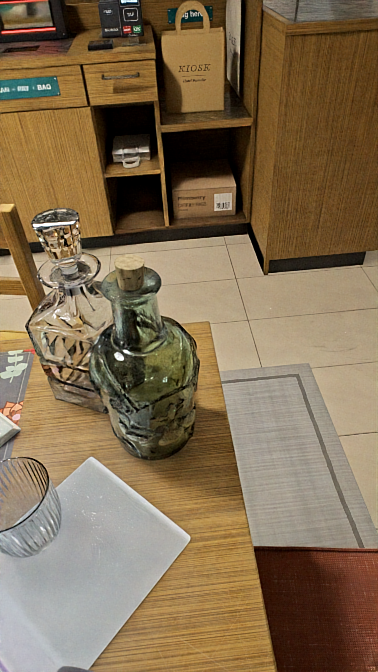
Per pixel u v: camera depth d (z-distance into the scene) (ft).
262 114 6.069
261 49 5.796
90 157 6.505
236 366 5.580
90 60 5.657
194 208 7.507
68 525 1.648
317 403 5.076
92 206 7.032
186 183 7.431
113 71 5.775
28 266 3.404
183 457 1.836
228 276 7.004
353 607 2.181
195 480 1.757
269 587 2.272
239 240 7.768
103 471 1.805
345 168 5.855
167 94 6.439
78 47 5.985
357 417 4.930
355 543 3.930
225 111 6.586
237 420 4.955
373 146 5.685
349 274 6.890
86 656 1.348
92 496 1.728
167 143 8.360
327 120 5.409
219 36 5.976
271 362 5.600
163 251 7.625
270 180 5.980
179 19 5.830
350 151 5.702
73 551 1.578
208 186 7.310
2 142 6.251
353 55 4.949
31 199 6.862
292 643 2.094
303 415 4.962
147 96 6.015
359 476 4.413
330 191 6.063
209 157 8.615
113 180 7.933
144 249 7.695
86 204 7.000
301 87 5.127
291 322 6.137
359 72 5.074
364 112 5.384
